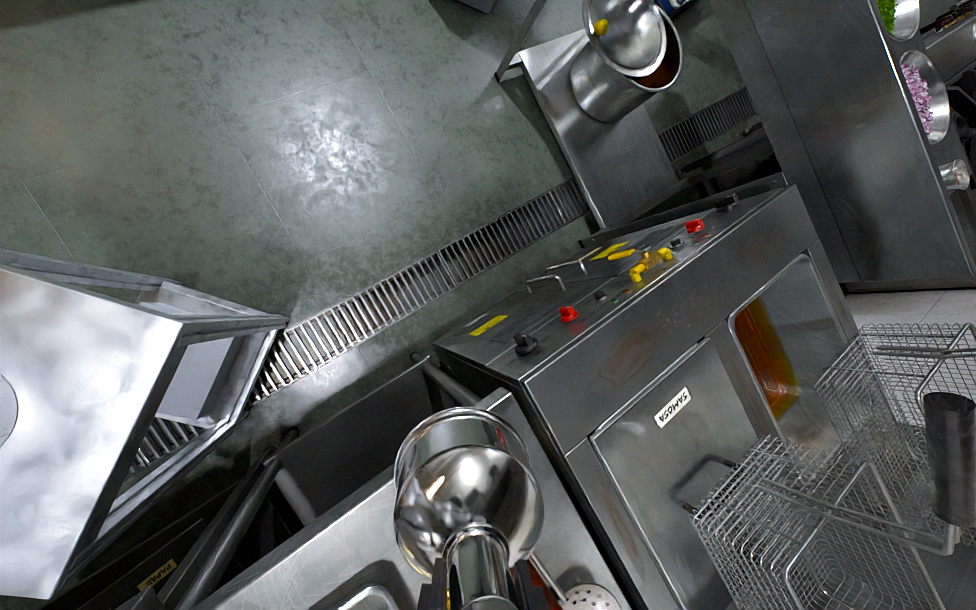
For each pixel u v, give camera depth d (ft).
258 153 3.840
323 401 3.888
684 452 1.804
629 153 5.021
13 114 3.217
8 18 3.249
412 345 4.239
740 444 1.934
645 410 1.742
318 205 4.002
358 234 4.122
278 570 1.234
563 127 4.687
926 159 2.000
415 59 4.484
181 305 3.123
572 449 1.643
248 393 3.288
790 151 2.514
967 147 5.860
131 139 3.487
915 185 2.084
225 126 3.756
